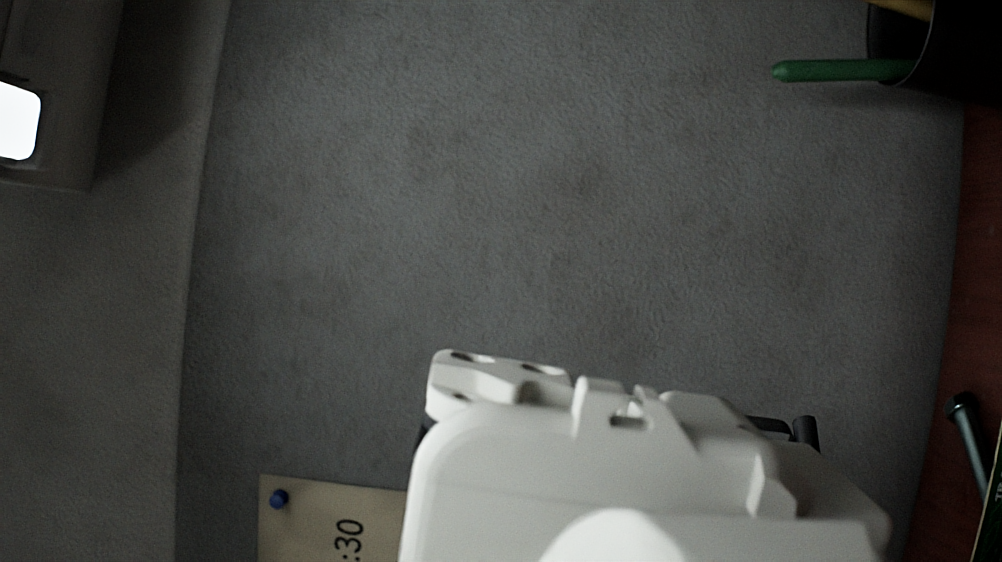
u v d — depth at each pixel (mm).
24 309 404
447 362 109
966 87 322
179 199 405
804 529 59
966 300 396
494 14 407
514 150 409
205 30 402
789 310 417
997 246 370
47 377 406
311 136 406
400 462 413
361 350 410
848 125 414
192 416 409
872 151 415
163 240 405
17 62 290
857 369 419
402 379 412
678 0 409
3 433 406
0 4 271
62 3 291
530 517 94
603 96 410
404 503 413
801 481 95
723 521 60
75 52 347
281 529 412
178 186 405
